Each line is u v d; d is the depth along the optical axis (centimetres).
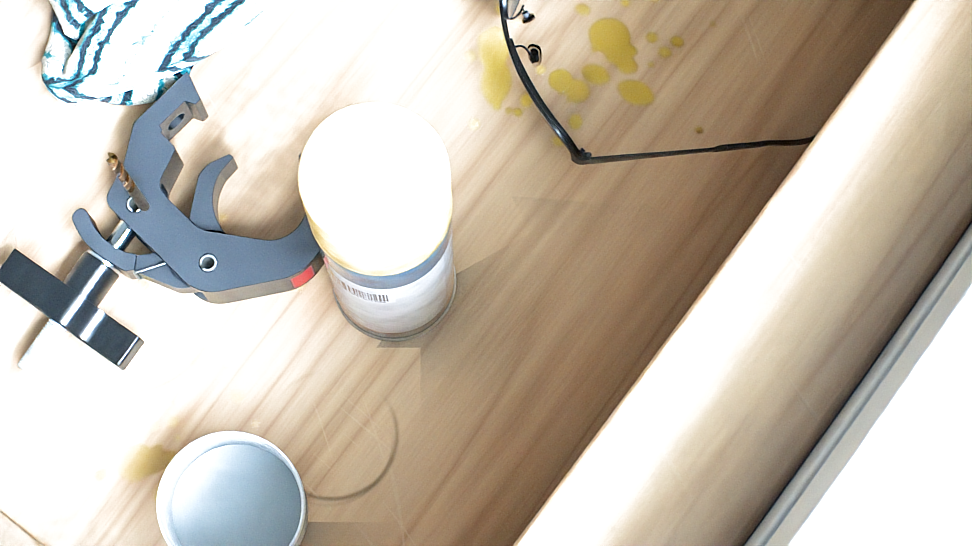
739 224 89.9
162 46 87.9
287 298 89.2
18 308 89.1
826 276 62.0
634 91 91.1
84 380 88.4
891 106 63.1
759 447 60.9
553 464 87.6
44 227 89.9
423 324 87.0
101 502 87.3
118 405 88.2
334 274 78.3
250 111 91.0
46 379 88.4
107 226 89.9
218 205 90.1
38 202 90.1
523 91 91.2
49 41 90.9
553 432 87.9
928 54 63.5
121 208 87.1
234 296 88.0
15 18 92.0
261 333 88.8
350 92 91.2
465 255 89.6
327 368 88.5
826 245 62.2
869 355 61.5
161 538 86.9
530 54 88.7
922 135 62.9
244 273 86.4
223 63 91.5
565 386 88.3
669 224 89.9
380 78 91.3
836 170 62.7
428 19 91.9
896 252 62.1
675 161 90.5
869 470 51.2
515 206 90.0
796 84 91.2
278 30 91.8
